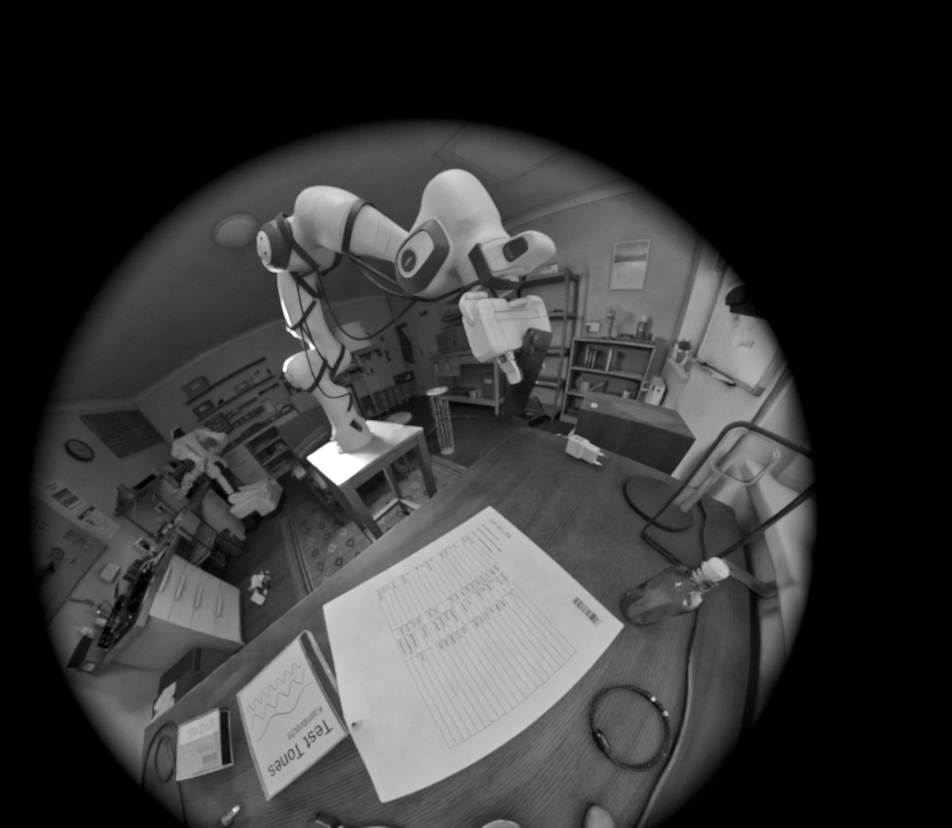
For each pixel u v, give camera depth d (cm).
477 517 25.9
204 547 118.0
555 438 34.9
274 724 11.6
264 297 127.2
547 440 34.9
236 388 202.4
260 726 11.3
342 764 9.6
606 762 5.9
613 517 19.8
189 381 159.8
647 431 25.0
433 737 10.7
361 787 8.2
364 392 311.0
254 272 83.6
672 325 68.9
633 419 26.2
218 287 75.2
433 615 18.4
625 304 86.7
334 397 53.3
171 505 140.4
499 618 16.6
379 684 14.5
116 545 66.0
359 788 8.1
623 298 84.4
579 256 82.7
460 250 14.0
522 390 26.9
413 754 9.9
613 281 79.8
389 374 372.9
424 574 22.0
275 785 7.4
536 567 19.0
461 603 18.6
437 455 201.5
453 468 177.4
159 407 144.3
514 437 38.2
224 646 85.7
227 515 174.3
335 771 9.2
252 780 7.7
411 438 66.6
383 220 16.2
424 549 24.4
